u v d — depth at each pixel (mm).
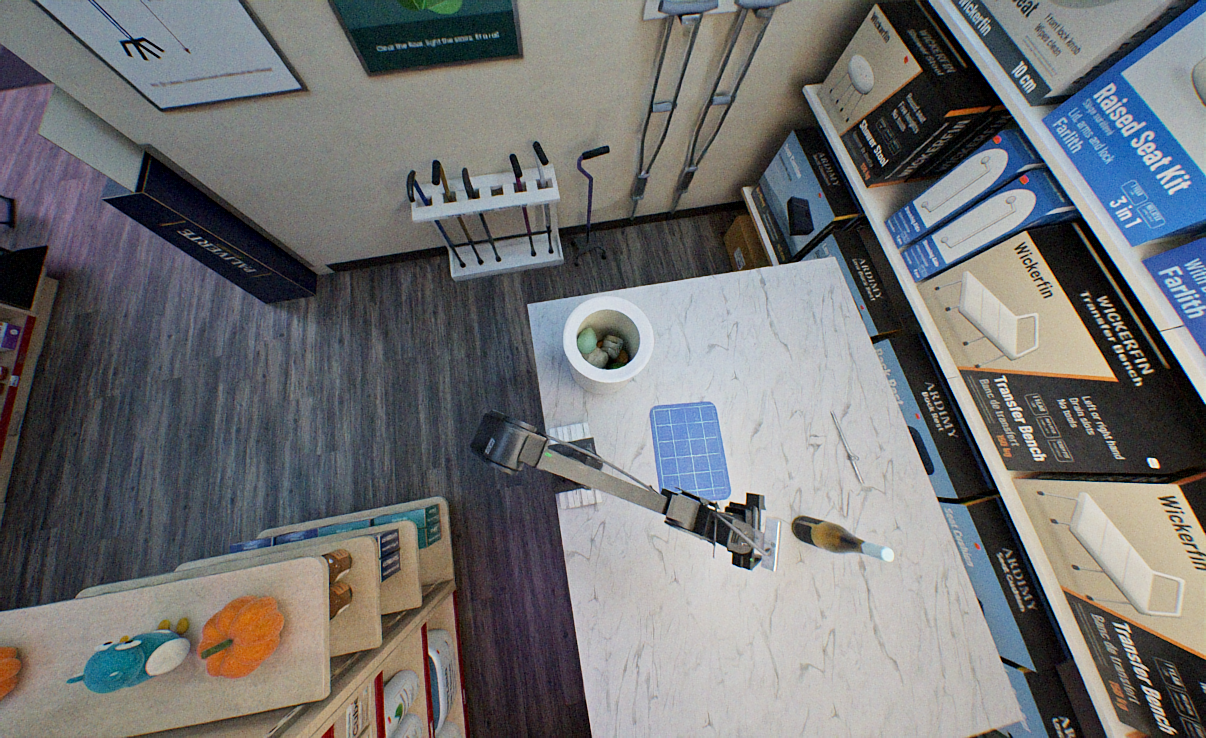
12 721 778
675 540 1101
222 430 2013
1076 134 778
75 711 790
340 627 1065
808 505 1139
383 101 1368
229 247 1723
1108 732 846
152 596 867
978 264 1014
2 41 965
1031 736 1050
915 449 1198
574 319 986
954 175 1035
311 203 1759
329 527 1592
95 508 1871
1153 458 742
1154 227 692
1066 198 845
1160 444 738
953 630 1039
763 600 1056
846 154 1372
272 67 1173
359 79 1277
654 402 1228
